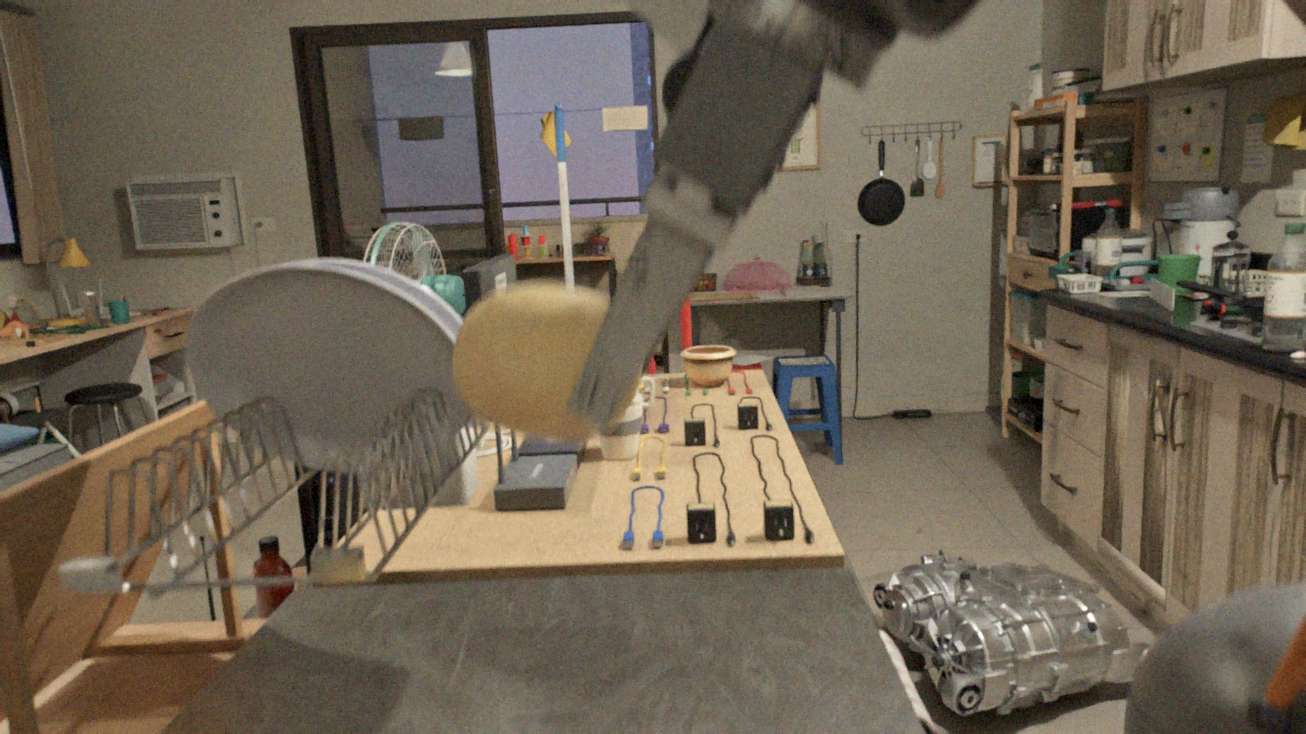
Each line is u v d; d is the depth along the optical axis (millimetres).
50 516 845
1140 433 2583
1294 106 2657
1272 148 2901
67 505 866
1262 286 2741
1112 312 2669
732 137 270
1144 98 3624
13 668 768
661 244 305
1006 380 4457
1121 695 2319
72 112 4808
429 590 1168
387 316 820
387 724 881
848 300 4909
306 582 636
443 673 967
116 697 1038
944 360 4961
